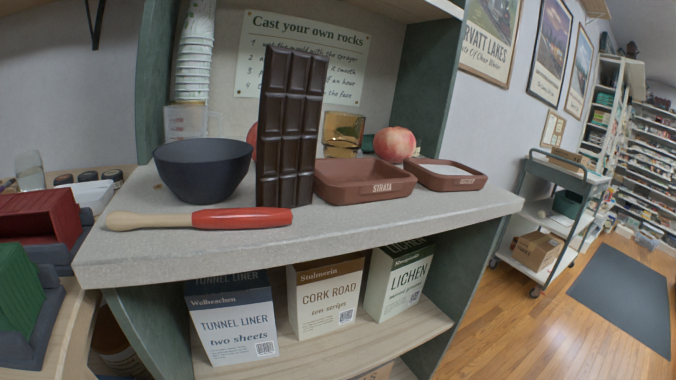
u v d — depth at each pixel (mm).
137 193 231
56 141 291
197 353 401
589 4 1362
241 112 570
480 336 1167
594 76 1965
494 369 973
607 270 1943
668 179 2632
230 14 453
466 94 1028
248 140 362
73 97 295
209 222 201
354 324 601
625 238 2896
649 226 2846
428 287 740
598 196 2255
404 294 638
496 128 1245
